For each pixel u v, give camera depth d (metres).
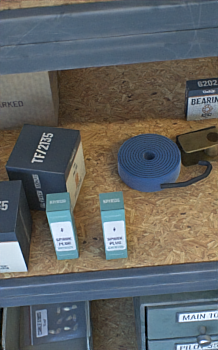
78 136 0.657
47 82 0.716
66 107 0.805
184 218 0.659
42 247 0.645
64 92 0.828
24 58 0.379
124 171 0.682
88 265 0.624
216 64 0.849
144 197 0.684
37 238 0.653
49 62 0.383
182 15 0.361
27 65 0.384
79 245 0.643
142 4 0.356
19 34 0.364
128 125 0.772
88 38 0.369
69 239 0.601
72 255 0.626
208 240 0.636
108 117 0.785
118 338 1.058
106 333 1.066
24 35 0.365
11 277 0.621
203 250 0.628
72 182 0.656
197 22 0.365
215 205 0.669
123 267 0.620
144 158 0.709
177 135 0.713
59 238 0.599
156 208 0.672
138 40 0.372
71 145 0.643
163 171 0.677
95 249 0.638
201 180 0.697
